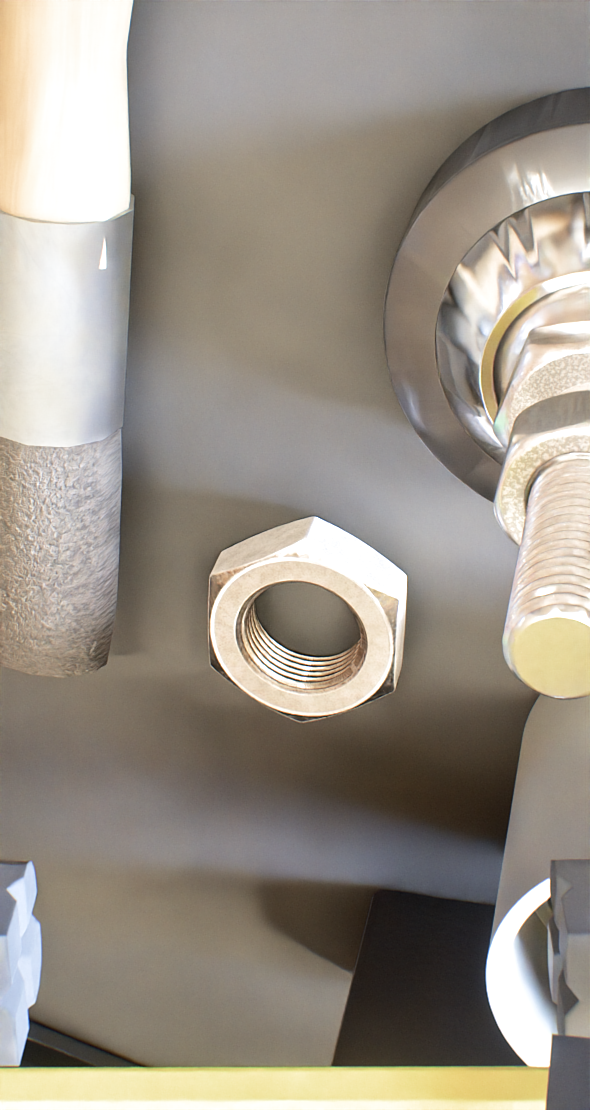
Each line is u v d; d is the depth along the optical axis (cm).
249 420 27.8
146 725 30.9
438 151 25.2
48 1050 34.2
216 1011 33.6
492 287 23.1
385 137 25.3
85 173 24.5
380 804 30.7
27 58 24.0
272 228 26.3
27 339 25.3
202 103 25.6
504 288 23.0
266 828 31.4
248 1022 33.6
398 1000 29.1
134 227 26.7
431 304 24.1
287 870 31.7
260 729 30.5
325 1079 16.2
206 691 30.3
